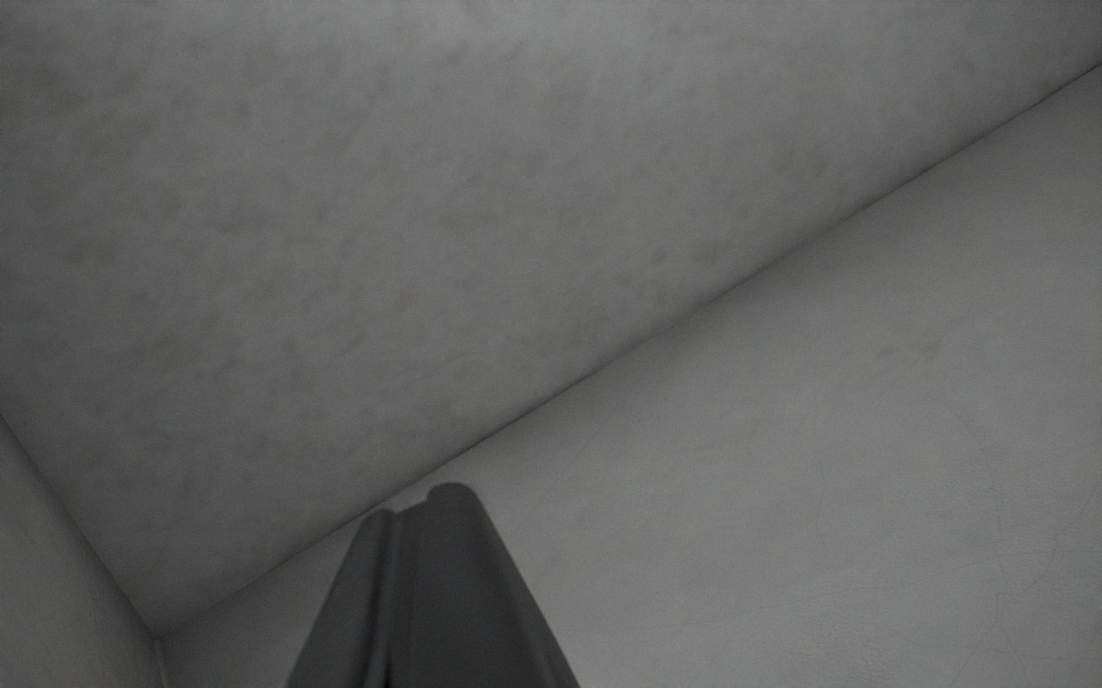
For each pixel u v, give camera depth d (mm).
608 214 278
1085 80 305
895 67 295
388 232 262
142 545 258
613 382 271
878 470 198
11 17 230
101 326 246
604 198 277
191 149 245
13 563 182
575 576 210
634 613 193
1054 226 245
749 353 255
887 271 260
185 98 243
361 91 254
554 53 266
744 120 284
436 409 274
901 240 270
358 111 255
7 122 233
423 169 262
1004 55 304
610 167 276
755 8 280
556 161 271
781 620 176
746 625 178
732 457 221
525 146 268
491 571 56
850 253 276
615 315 283
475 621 52
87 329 246
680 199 283
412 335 268
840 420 216
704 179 284
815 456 210
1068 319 212
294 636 234
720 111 282
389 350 267
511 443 267
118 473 253
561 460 249
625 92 273
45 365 244
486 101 263
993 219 259
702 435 233
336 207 257
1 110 233
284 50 247
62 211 240
